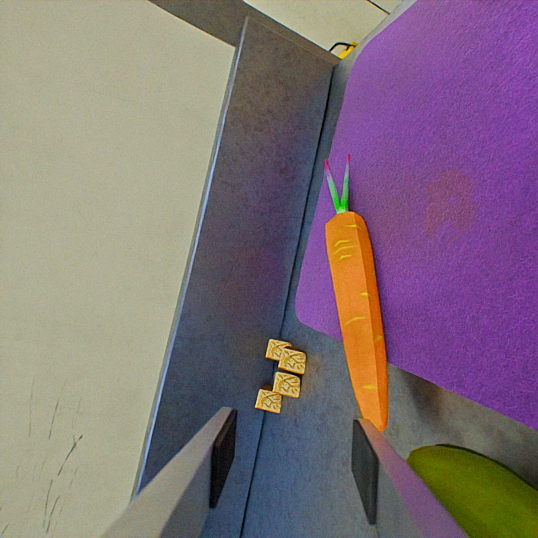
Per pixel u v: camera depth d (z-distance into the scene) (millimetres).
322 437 246
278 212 335
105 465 298
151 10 316
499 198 165
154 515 68
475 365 157
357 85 308
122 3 307
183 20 328
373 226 243
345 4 1799
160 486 78
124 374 304
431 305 185
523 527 103
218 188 311
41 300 279
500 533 104
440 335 177
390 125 252
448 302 177
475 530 108
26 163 276
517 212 156
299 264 334
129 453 306
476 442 152
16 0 279
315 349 277
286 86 340
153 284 315
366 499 103
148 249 313
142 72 312
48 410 281
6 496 272
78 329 290
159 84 318
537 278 142
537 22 173
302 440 266
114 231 302
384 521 91
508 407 141
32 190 278
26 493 276
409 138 231
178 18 326
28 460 276
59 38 287
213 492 102
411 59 248
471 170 182
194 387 301
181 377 296
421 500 79
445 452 130
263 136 329
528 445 136
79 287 291
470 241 173
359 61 314
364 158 272
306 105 349
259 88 328
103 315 298
